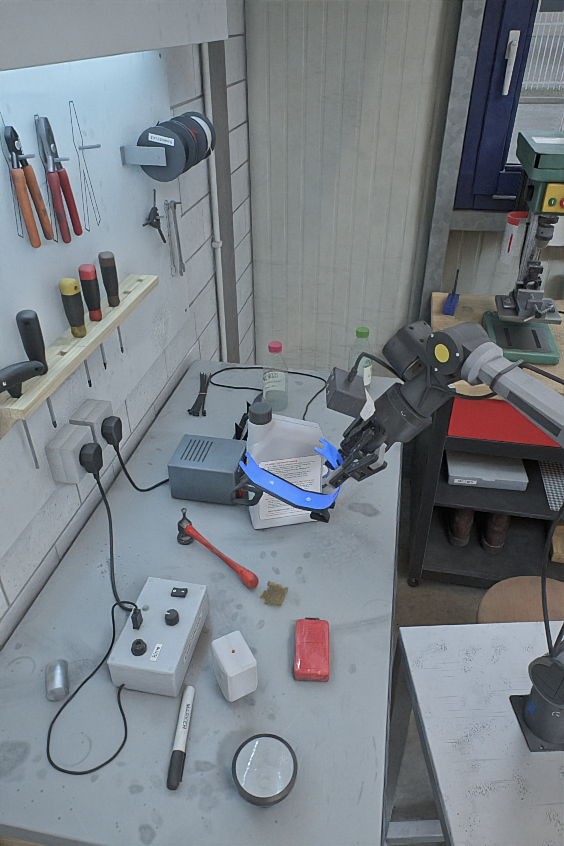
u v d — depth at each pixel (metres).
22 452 0.950
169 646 0.885
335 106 2.046
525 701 0.866
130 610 1.005
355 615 1.007
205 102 1.648
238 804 0.770
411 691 0.913
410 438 0.838
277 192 2.236
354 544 1.141
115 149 1.147
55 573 1.084
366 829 0.747
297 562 1.104
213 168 1.740
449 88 1.941
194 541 1.148
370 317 2.436
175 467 1.196
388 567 1.094
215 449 1.236
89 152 1.056
